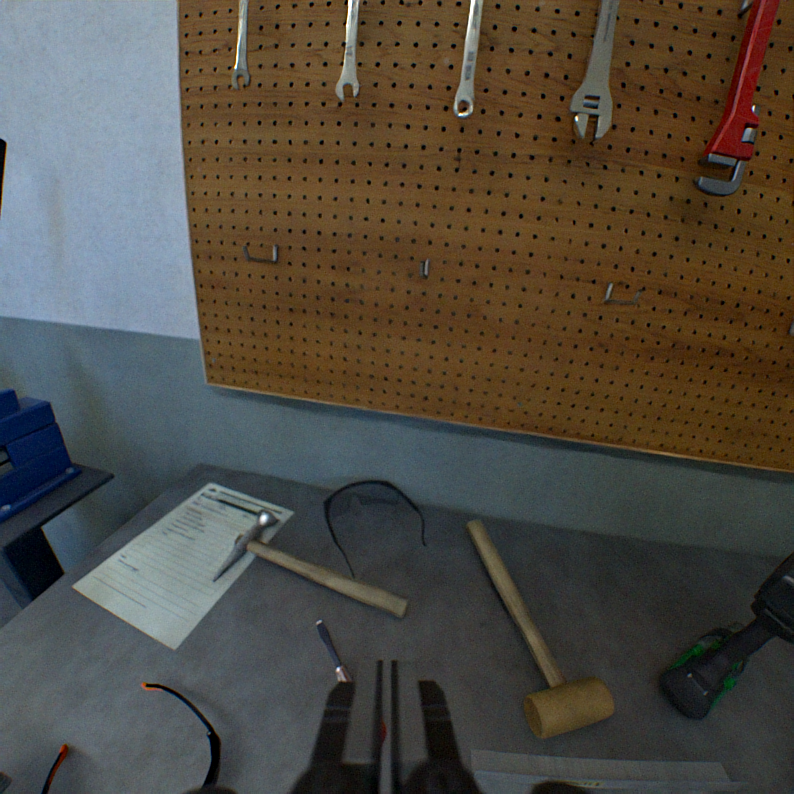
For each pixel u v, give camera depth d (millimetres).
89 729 281
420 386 562
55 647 341
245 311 553
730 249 416
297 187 466
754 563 589
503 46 368
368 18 373
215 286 543
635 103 371
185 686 336
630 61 354
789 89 334
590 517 645
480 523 611
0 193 392
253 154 455
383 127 422
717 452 531
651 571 561
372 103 412
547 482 627
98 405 720
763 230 399
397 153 433
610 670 400
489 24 360
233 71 414
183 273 566
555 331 496
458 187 439
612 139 390
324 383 585
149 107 464
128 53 434
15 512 453
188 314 596
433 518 645
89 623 376
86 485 540
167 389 671
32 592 588
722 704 360
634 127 381
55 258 589
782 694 368
